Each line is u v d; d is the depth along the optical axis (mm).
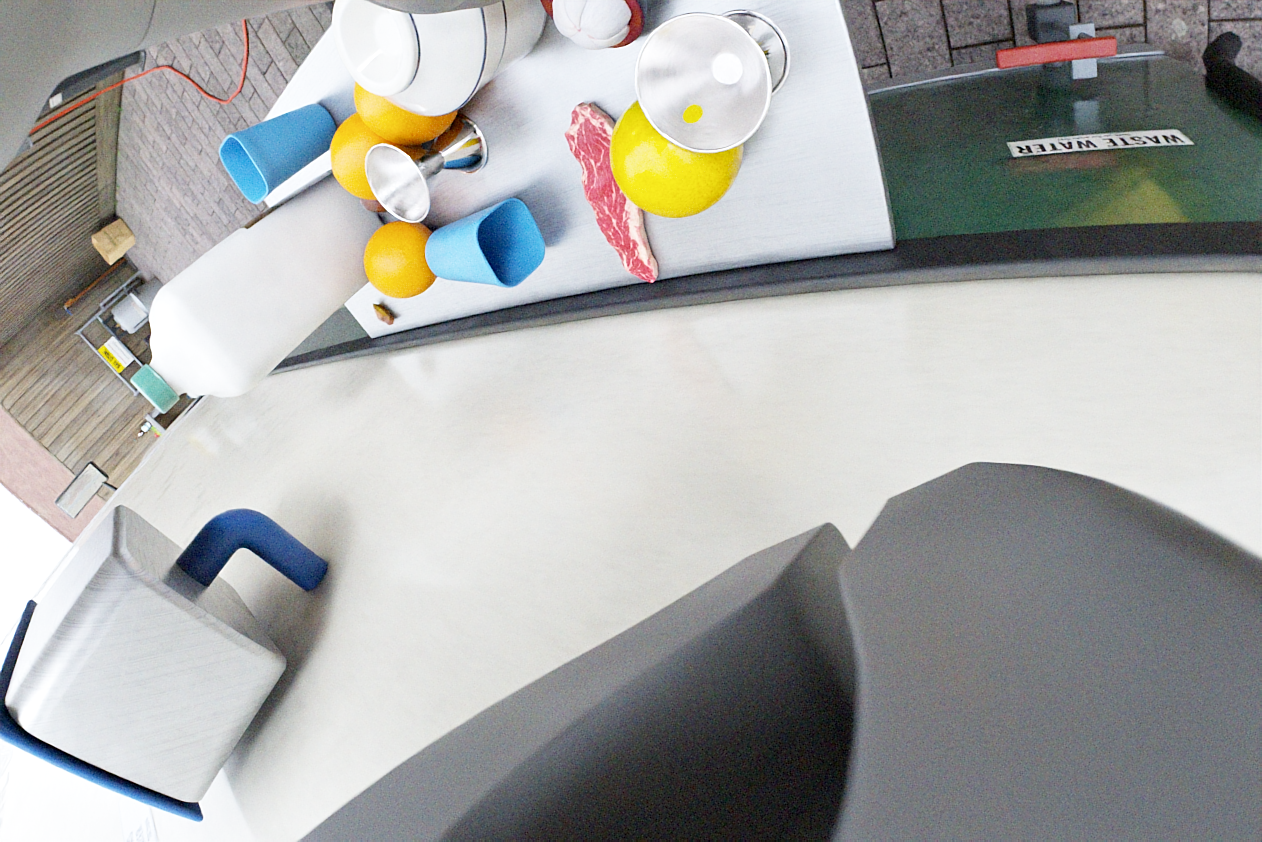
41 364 2827
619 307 398
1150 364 165
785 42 224
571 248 404
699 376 300
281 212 386
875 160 253
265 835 172
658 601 200
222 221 1938
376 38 212
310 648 265
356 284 459
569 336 418
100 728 141
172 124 1510
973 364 215
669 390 303
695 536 216
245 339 365
